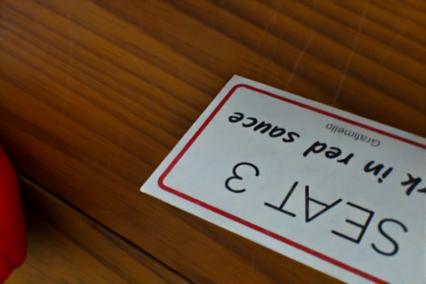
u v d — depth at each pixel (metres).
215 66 0.217
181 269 0.260
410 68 0.184
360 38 0.188
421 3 0.176
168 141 0.240
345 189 0.177
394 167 0.182
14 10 0.256
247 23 0.205
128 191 0.260
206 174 0.185
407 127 0.190
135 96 0.240
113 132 0.252
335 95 0.199
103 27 0.236
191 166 0.187
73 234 0.287
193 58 0.221
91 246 0.284
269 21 0.201
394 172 0.181
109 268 0.283
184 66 0.224
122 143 0.252
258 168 0.185
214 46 0.215
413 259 0.161
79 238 0.286
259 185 0.181
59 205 0.285
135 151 0.250
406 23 0.180
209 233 0.246
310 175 0.182
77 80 0.252
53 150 0.274
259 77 0.210
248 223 0.172
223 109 0.203
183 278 0.263
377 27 0.184
